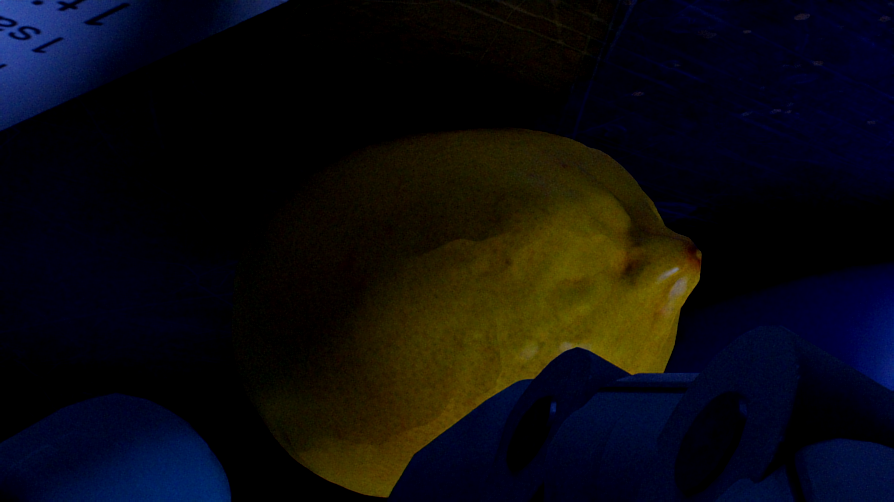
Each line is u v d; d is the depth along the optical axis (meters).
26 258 0.302
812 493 0.133
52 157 0.265
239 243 0.309
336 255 0.248
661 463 0.154
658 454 0.155
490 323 0.241
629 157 0.295
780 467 0.138
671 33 0.254
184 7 0.225
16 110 0.246
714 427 0.148
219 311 0.341
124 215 0.290
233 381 0.386
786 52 0.265
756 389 0.146
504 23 0.244
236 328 0.259
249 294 0.258
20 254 0.300
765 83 0.274
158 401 0.393
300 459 0.260
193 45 0.238
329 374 0.247
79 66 0.237
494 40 0.248
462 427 0.198
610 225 0.250
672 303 0.254
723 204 0.323
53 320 0.334
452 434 0.200
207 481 0.214
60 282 0.315
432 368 0.243
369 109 0.264
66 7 0.221
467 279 0.241
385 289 0.243
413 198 0.247
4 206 0.280
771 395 0.143
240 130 0.265
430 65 0.253
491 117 0.273
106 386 0.377
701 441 0.149
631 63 0.261
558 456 0.175
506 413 0.195
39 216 0.286
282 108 0.260
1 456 0.204
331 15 0.235
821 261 0.356
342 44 0.243
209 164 0.275
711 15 0.250
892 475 0.135
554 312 0.243
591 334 0.244
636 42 0.255
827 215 0.336
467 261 0.242
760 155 0.302
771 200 0.324
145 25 0.228
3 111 0.246
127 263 0.311
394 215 0.247
